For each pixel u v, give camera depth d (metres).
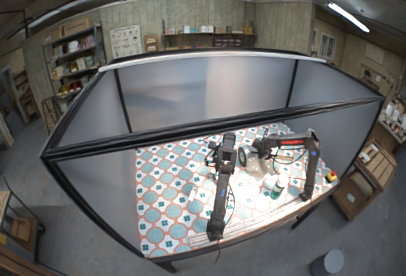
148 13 2.549
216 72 1.126
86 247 1.244
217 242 0.694
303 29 1.998
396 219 1.010
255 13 3.016
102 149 0.248
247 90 1.285
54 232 1.252
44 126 3.203
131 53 2.898
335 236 1.284
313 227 1.462
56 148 0.227
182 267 1.242
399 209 1.108
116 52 2.733
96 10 2.150
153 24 2.710
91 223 1.509
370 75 3.862
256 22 3.098
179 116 1.248
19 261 0.202
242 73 1.185
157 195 0.966
